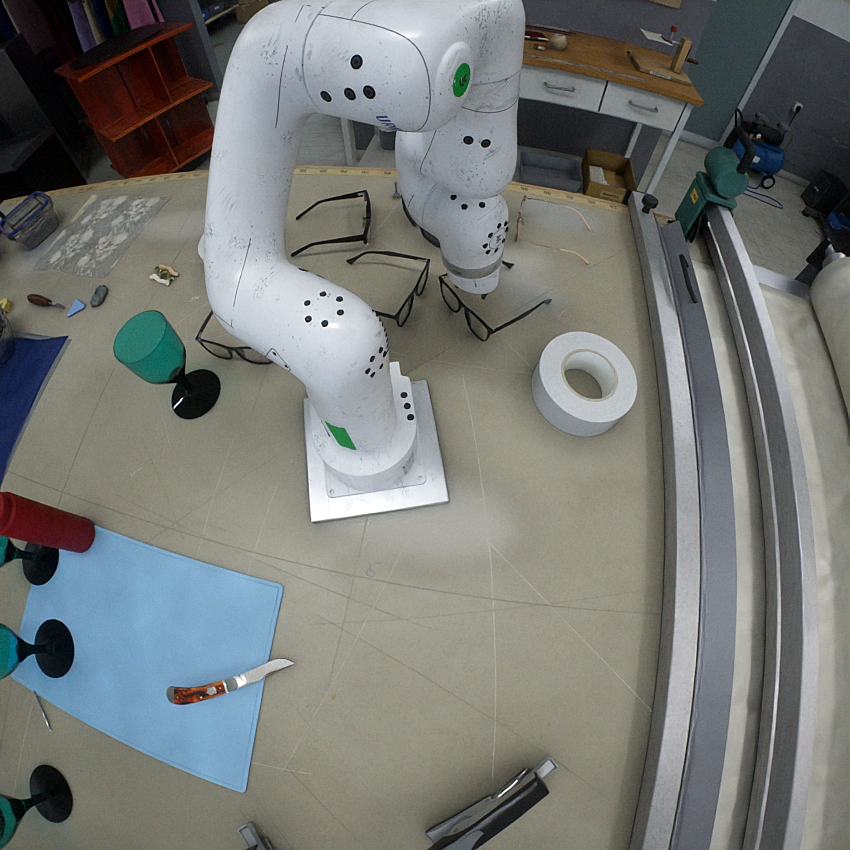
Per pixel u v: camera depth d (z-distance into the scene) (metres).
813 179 2.226
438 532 0.507
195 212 0.761
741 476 0.534
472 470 0.539
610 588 0.477
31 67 1.670
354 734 0.408
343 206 0.749
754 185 2.377
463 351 0.611
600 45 1.278
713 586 0.449
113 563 0.474
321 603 0.470
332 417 0.359
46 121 1.852
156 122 1.833
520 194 0.770
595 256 0.701
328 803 0.371
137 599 0.457
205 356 0.608
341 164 2.228
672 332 0.594
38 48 1.792
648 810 0.337
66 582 0.457
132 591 0.461
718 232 0.611
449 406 0.575
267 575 0.481
